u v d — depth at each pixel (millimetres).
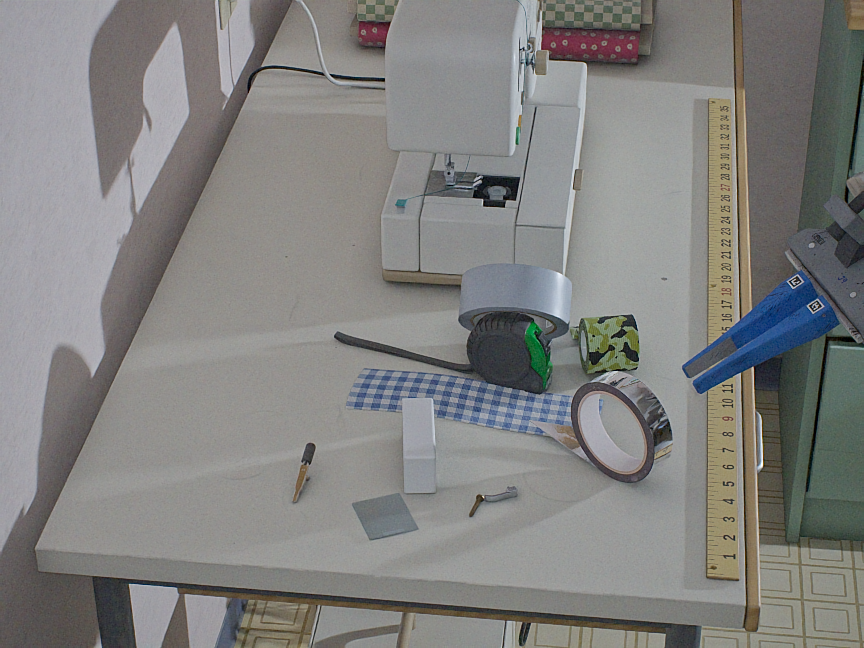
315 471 1713
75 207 1753
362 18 2445
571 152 2046
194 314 1936
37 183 1638
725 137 2257
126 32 1885
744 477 1706
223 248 2048
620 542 1627
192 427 1771
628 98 2354
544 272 1804
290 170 2198
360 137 2268
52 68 1659
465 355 1871
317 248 2047
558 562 1605
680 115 2314
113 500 1678
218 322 1923
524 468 1715
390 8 2432
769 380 3091
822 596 2670
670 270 2006
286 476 1707
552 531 1639
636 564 1602
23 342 1629
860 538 2766
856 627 2615
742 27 2541
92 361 1842
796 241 1698
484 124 1875
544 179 1995
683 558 1608
